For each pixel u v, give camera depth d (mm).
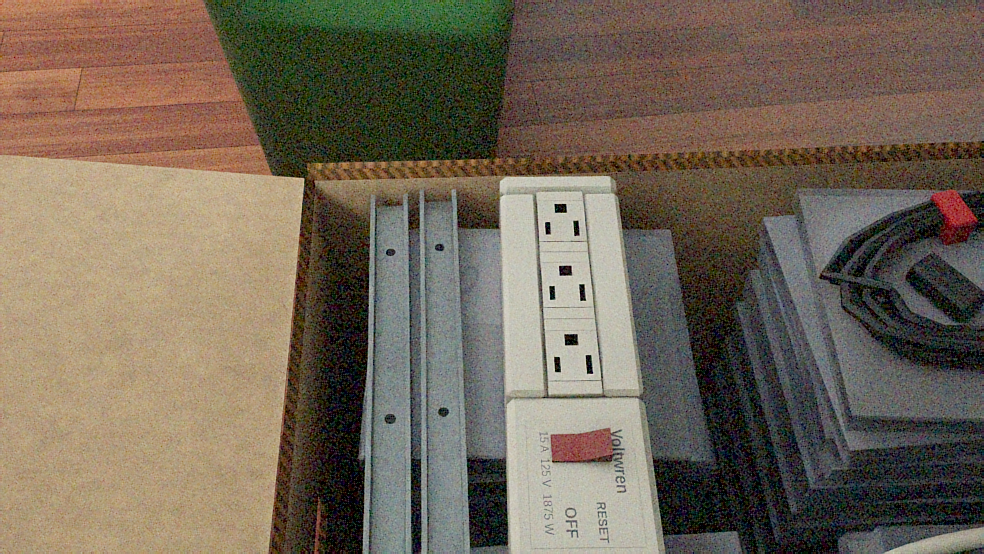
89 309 390
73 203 421
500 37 753
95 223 417
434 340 417
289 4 698
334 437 495
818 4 1155
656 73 1077
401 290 433
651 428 398
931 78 1076
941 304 405
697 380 630
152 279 404
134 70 1063
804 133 1021
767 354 490
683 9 1147
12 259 399
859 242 419
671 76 1074
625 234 502
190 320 395
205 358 385
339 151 835
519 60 1088
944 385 389
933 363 389
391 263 443
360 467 616
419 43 743
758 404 516
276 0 694
